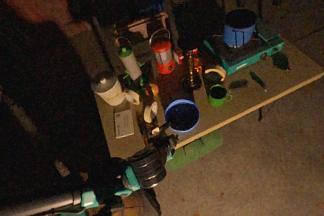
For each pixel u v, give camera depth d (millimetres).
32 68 2486
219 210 1272
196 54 1065
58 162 1679
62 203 327
